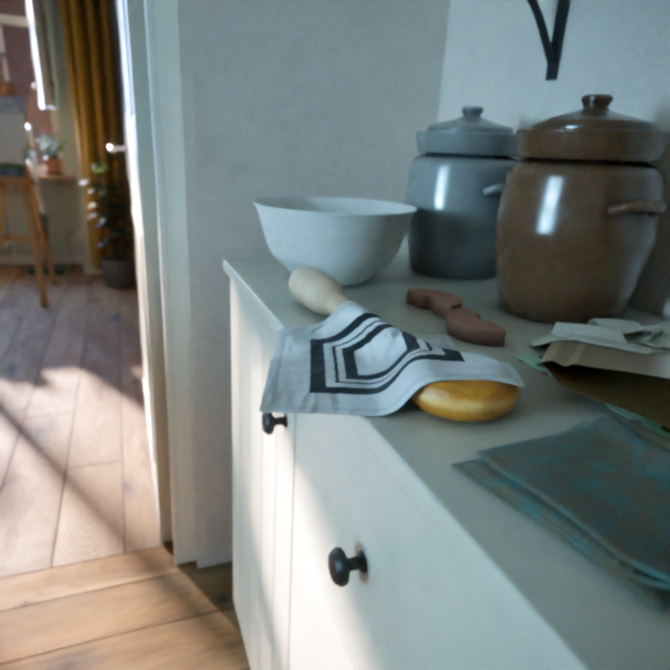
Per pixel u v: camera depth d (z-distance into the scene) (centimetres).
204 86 118.6
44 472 195.2
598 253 71.6
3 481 190.2
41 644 130.9
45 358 292.4
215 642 132.7
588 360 50.2
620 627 28.3
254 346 94.3
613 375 57.3
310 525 69.9
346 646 60.1
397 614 47.4
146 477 194.6
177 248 129.8
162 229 127.4
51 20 448.4
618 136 68.1
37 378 268.5
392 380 52.7
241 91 121.3
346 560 52.0
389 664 49.7
